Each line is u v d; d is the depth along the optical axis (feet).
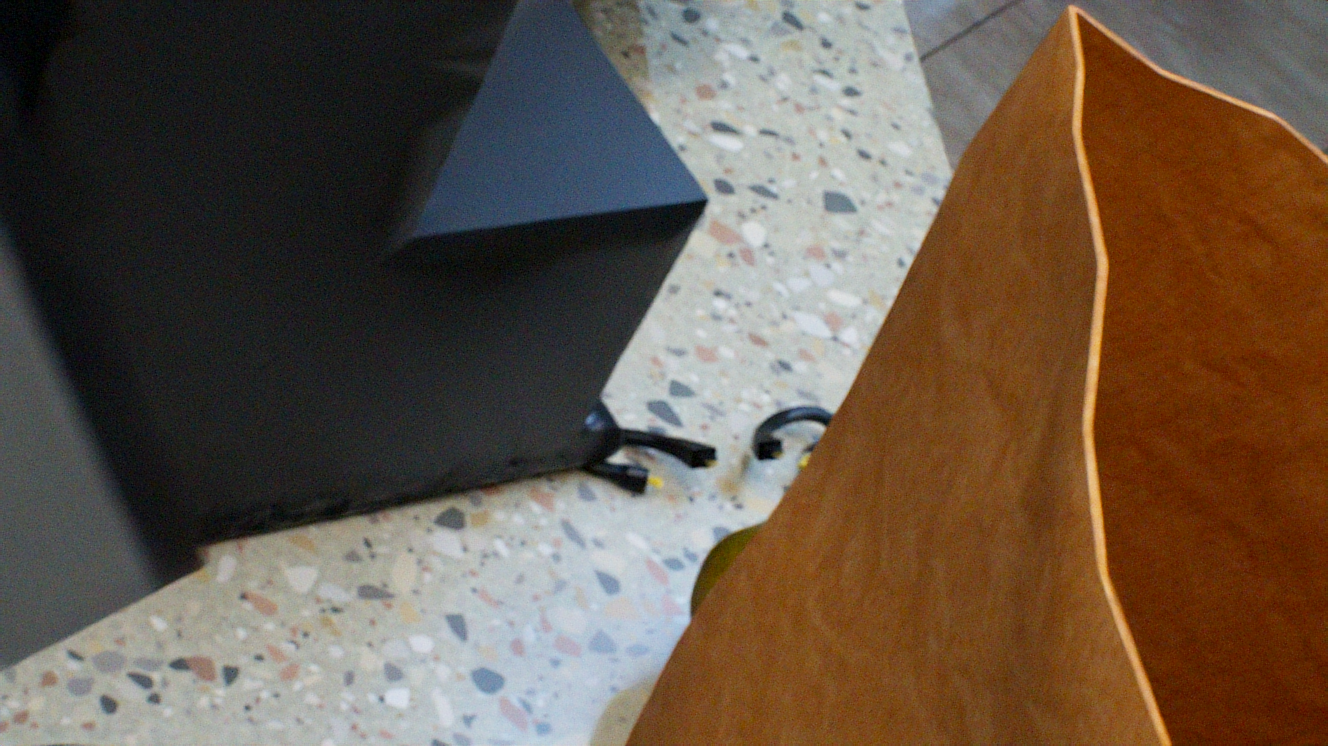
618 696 2.245
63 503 0.208
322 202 1.870
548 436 2.338
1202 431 1.101
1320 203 1.013
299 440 2.113
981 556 0.881
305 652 2.129
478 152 2.077
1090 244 0.856
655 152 2.176
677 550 2.413
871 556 1.022
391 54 1.776
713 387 2.610
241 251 1.863
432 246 1.993
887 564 0.998
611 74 2.230
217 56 1.678
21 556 0.210
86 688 2.004
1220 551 1.137
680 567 2.398
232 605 2.132
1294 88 10.408
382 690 2.135
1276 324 1.054
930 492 0.958
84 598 0.218
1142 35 10.149
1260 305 1.051
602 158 2.140
